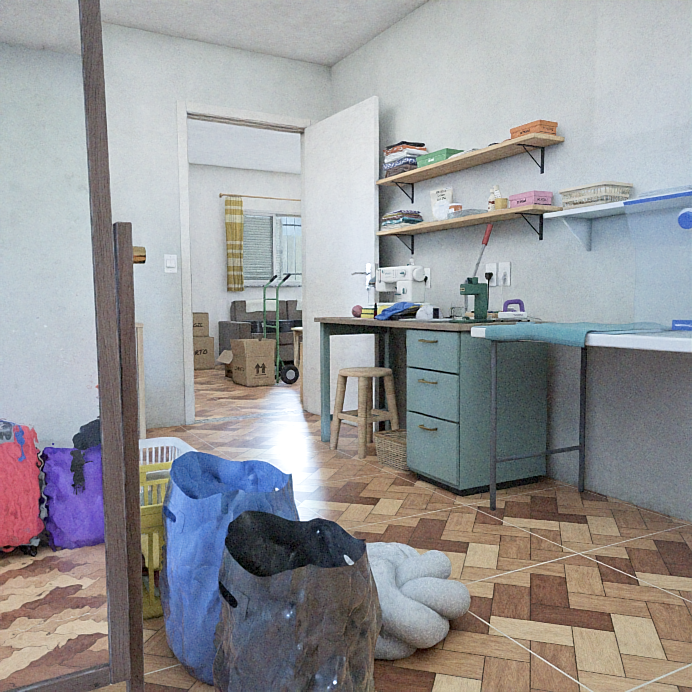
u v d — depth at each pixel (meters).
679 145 2.480
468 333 2.754
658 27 2.540
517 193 3.223
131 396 1.030
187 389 4.452
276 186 8.784
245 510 1.407
